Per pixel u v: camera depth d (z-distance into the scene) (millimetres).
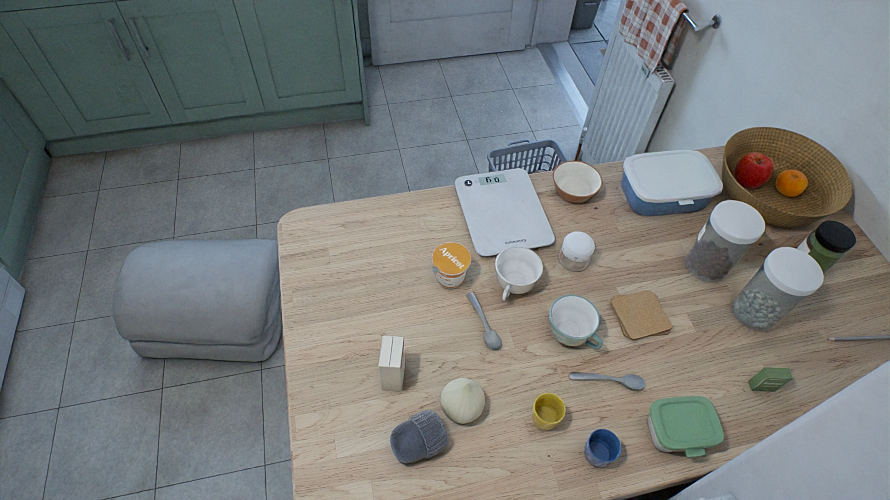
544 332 1027
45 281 2102
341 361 979
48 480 1684
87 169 2451
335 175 2480
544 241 1131
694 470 888
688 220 1201
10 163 2070
